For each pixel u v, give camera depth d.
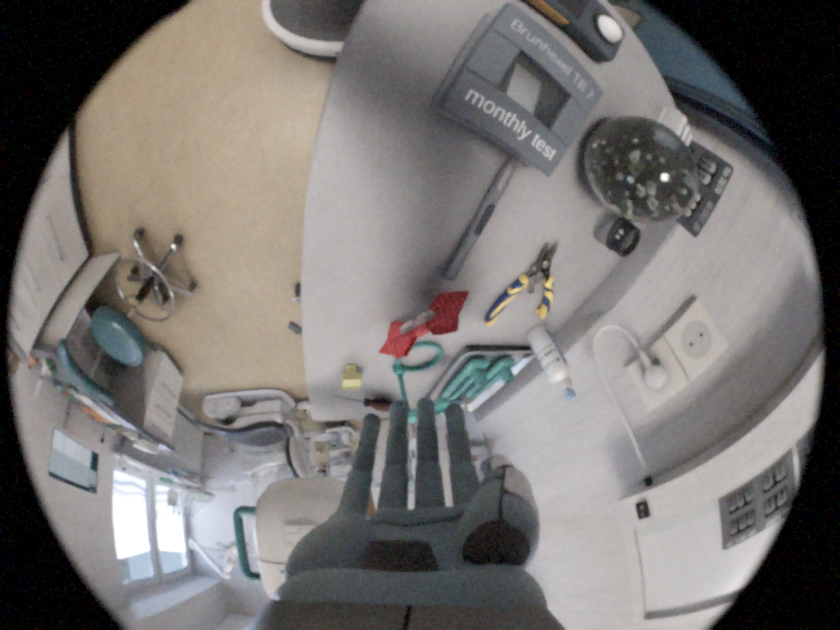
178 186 0.517
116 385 0.745
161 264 0.656
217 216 0.731
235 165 0.595
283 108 0.491
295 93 0.456
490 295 0.286
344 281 0.221
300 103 0.499
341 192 0.151
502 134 0.097
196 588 0.728
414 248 0.210
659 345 0.218
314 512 0.197
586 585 0.210
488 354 0.408
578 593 0.214
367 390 0.419
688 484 0.112
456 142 0.135
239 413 1.901
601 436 0.304
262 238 0.917
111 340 0.395
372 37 0.058
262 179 0.699
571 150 0.139
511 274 0.263
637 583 0.103
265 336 1.441
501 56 0.054
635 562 0.130
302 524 0.184
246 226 0.836
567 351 0.388
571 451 0.357
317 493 0.217
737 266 0.082
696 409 0.152
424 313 0.248
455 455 0.138
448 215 0.188
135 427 0.669
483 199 0.179
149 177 0.384
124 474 0.733
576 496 0.321
